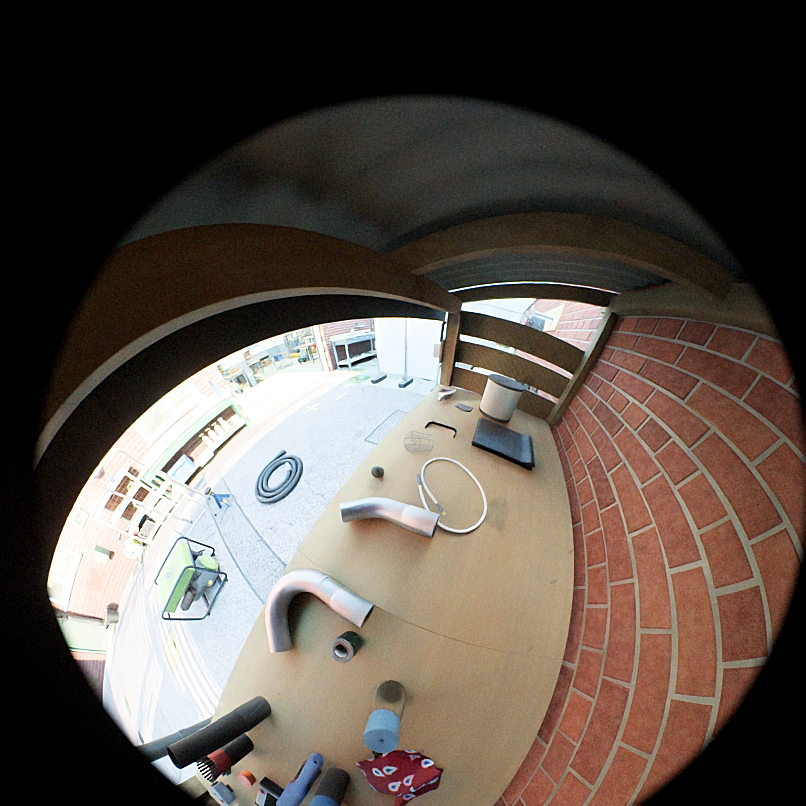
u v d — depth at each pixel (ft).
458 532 1.182
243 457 4.976
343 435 5.831
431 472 1.529
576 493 1.488
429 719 0.384
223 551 2.646
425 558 1.072
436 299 1.097
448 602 0.894
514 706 0.389
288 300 0.363
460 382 2.899
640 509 0.587
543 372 1.982
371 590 0.911
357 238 0.322
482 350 2.205
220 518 3.208
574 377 1.666
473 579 0.989
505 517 1.287
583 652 0.495
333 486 4.440
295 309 0.426
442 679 0.571
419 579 0.982
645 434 0.601
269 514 3.658
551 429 2.504
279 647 0.472
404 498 1.350
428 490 1.383
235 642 1.384
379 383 9.117
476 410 2.332
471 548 1.126
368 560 1.033
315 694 0.400
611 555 0.734
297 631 0.648
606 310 0.689
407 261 0.546
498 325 1.743
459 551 1.111
